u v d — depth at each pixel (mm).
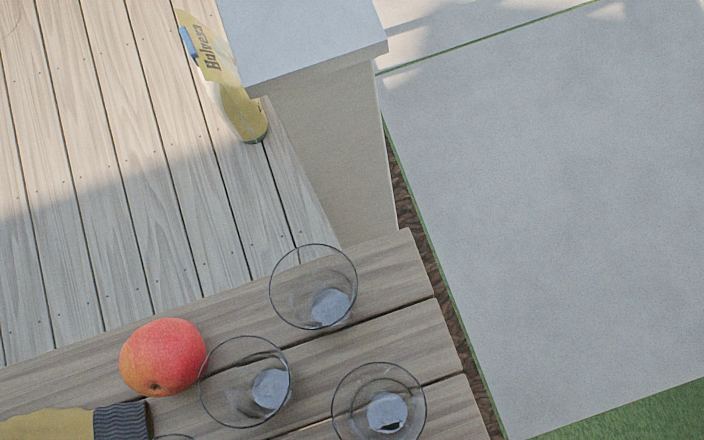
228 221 1473
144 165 1530
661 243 1384
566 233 1406
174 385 461
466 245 1415
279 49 370
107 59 1624
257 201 1482
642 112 1475
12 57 1647
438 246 1419
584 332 1342
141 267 1458
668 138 1452
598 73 1511
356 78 420
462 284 1390
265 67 372
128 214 1498
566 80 1512
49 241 1492
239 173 1506
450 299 1383
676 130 1456
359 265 532
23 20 1678
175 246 1465
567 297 1365
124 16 1658
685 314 1337
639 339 1329
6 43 1661
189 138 1542
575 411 1298
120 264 1463
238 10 379
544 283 1378
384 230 737
